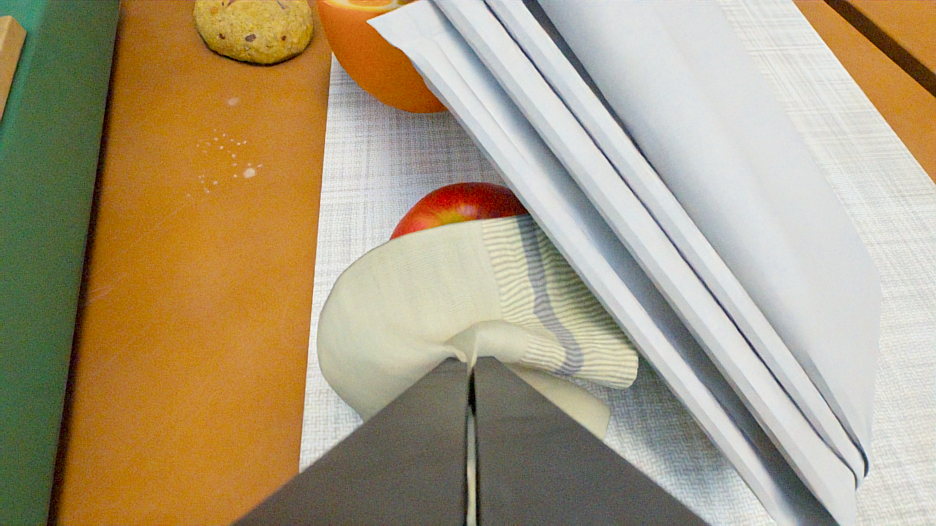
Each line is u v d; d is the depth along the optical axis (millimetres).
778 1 310
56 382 156
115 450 158
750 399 110
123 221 205
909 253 209
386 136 234
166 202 211
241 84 253
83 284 189
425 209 143
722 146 116
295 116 242
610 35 114
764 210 118
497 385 82
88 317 182
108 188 214
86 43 226
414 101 201
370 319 124
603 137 121
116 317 182
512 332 112
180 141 230
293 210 211
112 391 168
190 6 287
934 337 188
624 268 127
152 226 204
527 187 116
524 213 143
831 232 160
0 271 145
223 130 235
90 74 222
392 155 228
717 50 152
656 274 112
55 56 199
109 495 151
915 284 201
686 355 127
